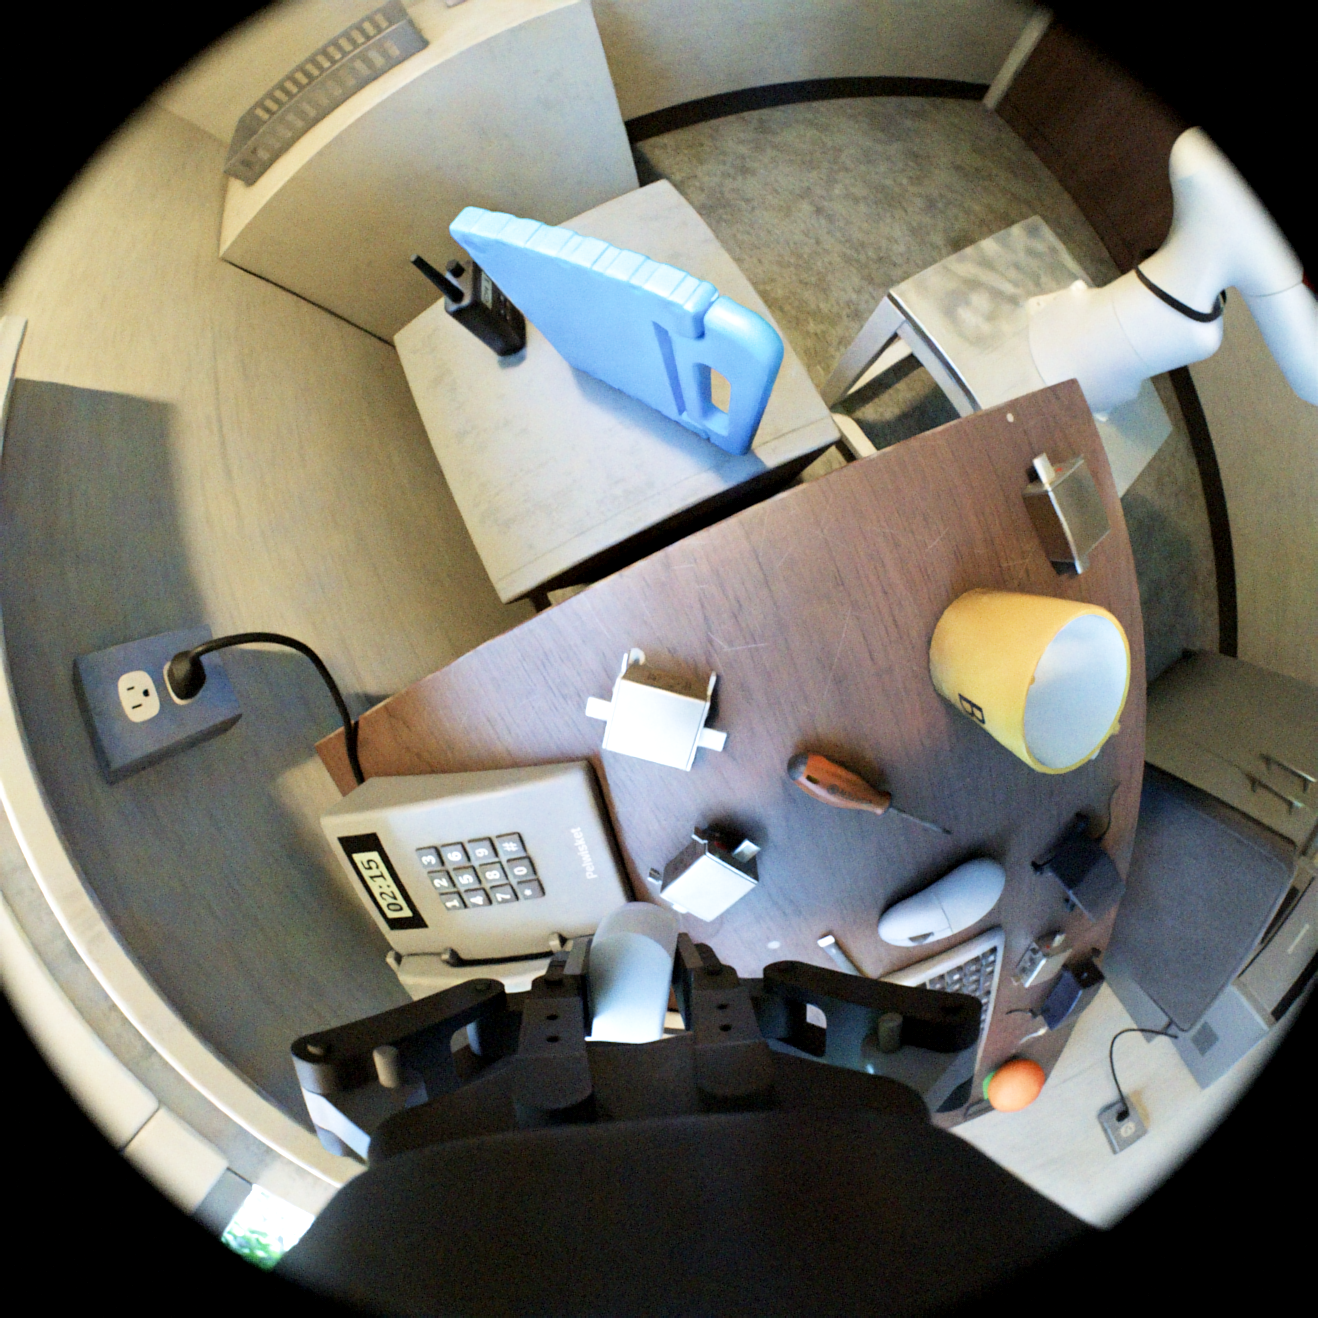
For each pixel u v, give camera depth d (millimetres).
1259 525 422
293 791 271
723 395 374
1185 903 198
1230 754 393
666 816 269
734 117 644
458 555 703
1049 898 250
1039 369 319
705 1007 65
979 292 313
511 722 269
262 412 339
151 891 115
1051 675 183
